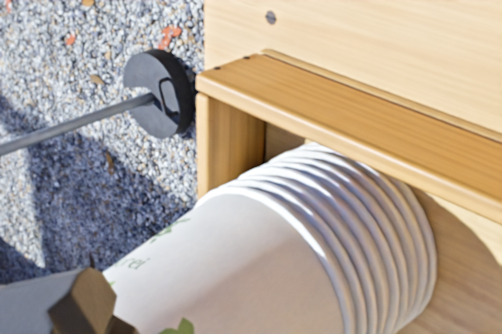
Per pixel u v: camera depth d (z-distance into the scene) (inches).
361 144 9.50
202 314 8.70
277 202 9.89
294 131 10.20
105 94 80.71
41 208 99.73
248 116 12.09
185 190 75.42
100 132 83.19
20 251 109.82
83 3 76.38
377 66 10.85
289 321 9.17
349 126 9.85
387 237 10.31
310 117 10.05
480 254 10.42
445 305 11.18
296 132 10.19
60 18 80.89
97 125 82.97
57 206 96.50
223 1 12.61
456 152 9.31
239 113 11.91
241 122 12.02
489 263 10.37
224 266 9.13
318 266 9.55
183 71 68.34
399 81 10.67
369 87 10.95
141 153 78.41
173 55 69.33
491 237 10.20
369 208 10.37
